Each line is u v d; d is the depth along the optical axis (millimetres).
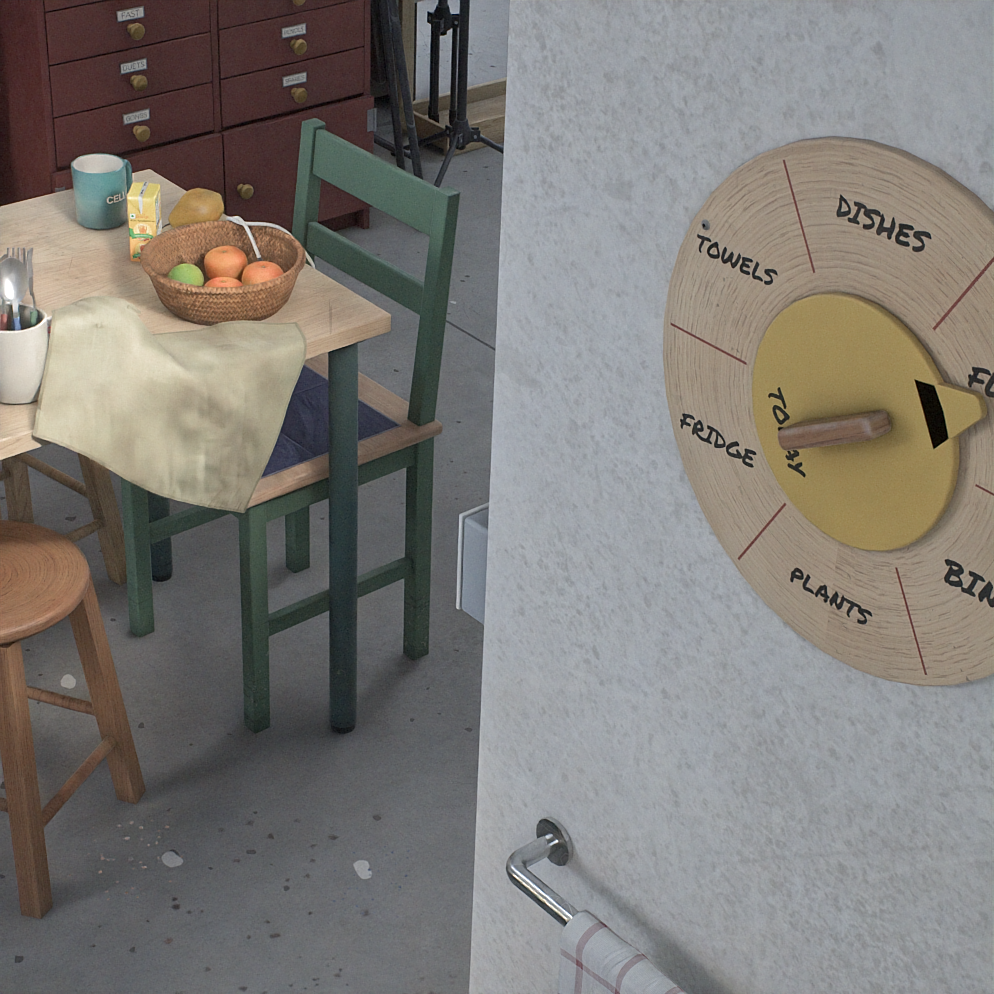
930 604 1251
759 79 1241
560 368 1472
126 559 3579
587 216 1399
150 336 2847
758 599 1383
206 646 3624
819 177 1215
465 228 5146
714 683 1446
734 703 1436
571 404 1474
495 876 1748
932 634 1257
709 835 1503
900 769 1328
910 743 1314
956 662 1249
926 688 1288
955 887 1323
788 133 1236
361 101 4923
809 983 1467
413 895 3112
